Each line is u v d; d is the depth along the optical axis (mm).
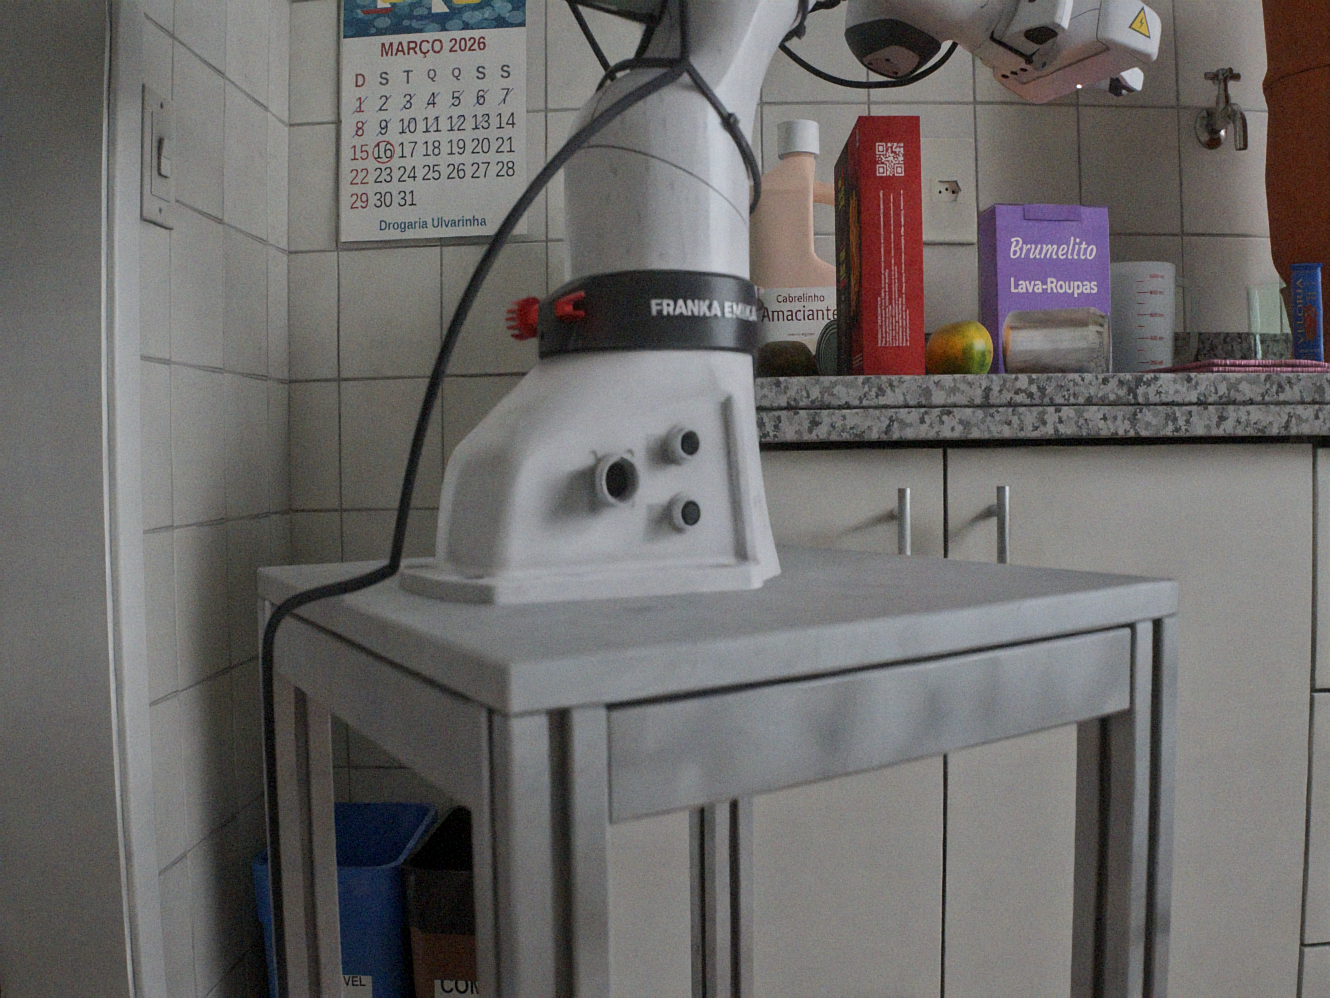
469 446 638
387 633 531
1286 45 1395
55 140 1111
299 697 777
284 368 1647
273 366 1603
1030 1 1065
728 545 644
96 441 1117
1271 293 1625
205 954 1326
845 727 493
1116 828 604
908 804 1132
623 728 437
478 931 444
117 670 1131
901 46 1123
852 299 1218
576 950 427
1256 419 1087
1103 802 618
